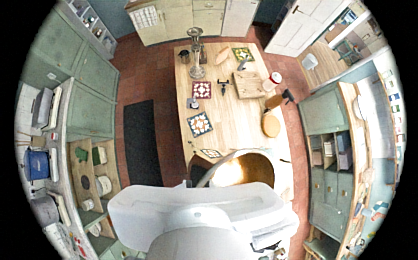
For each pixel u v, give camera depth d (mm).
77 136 725
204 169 201
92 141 1120
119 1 878
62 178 427
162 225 66
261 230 70
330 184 973
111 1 804
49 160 381
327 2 528
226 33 1666
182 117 646
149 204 94
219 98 680
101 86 1066
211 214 77
